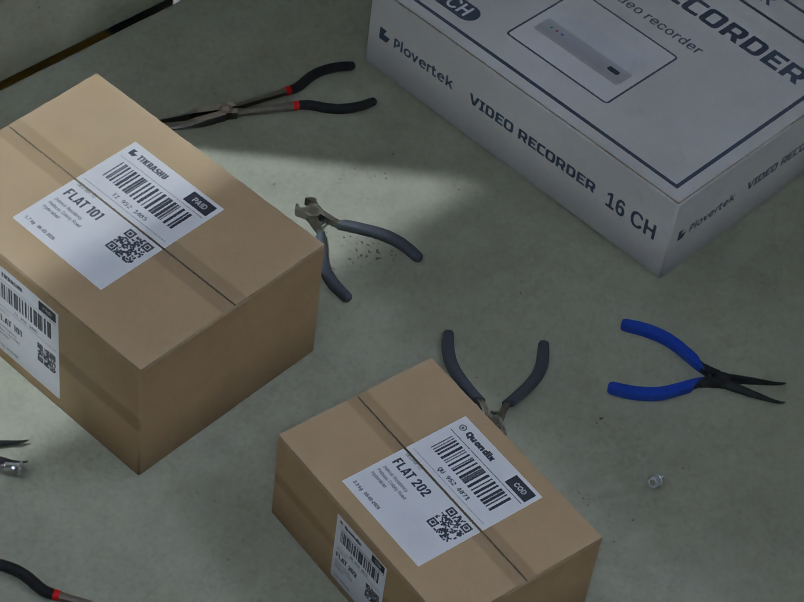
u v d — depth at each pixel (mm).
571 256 1896
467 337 1820
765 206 1963
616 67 1934
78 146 1754
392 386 1656
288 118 1978
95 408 1683
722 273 1900
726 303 1876
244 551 1652
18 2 1917
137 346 1618
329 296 1836
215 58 2023
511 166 1960
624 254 1904
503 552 1562
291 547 1659
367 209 1910
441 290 1853
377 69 2035
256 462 1710
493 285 1863
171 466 1699
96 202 1713
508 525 1578
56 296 1643
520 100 1908
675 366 1821
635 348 1831
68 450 1699
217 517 1671
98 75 1813
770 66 1957
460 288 1857
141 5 2041
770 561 1693
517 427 1760
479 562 1554
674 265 1894
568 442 1755
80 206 1709
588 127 1877
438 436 1628
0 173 1725
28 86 1974
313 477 1594
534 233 1910
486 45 1936
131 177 1736
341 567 1615
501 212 1924
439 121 1995
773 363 1835
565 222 1923
